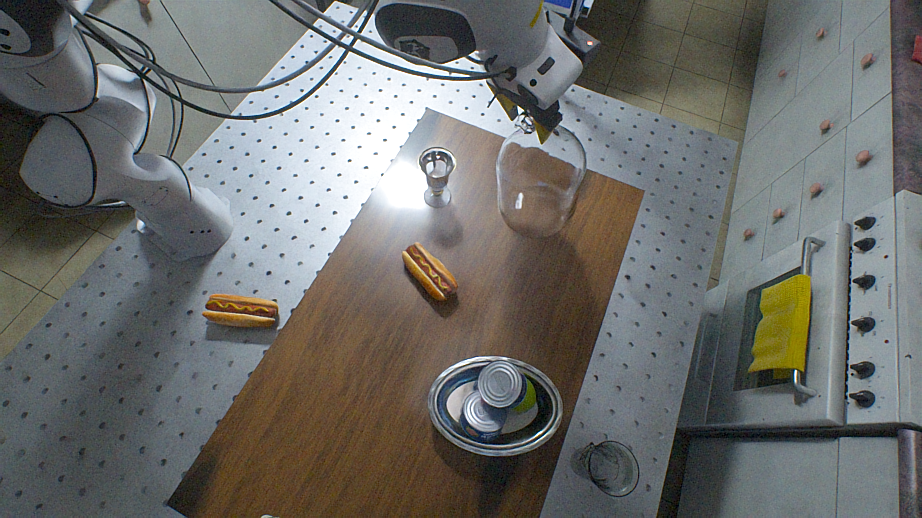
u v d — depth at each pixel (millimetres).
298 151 1072
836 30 1701
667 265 962
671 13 2676
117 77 643
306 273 931
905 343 869
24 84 500
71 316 877
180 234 872
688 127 1139
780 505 1047
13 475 753
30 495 741
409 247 915
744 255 1688
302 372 840
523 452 743
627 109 1162
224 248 952
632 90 2382
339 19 1288
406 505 748
